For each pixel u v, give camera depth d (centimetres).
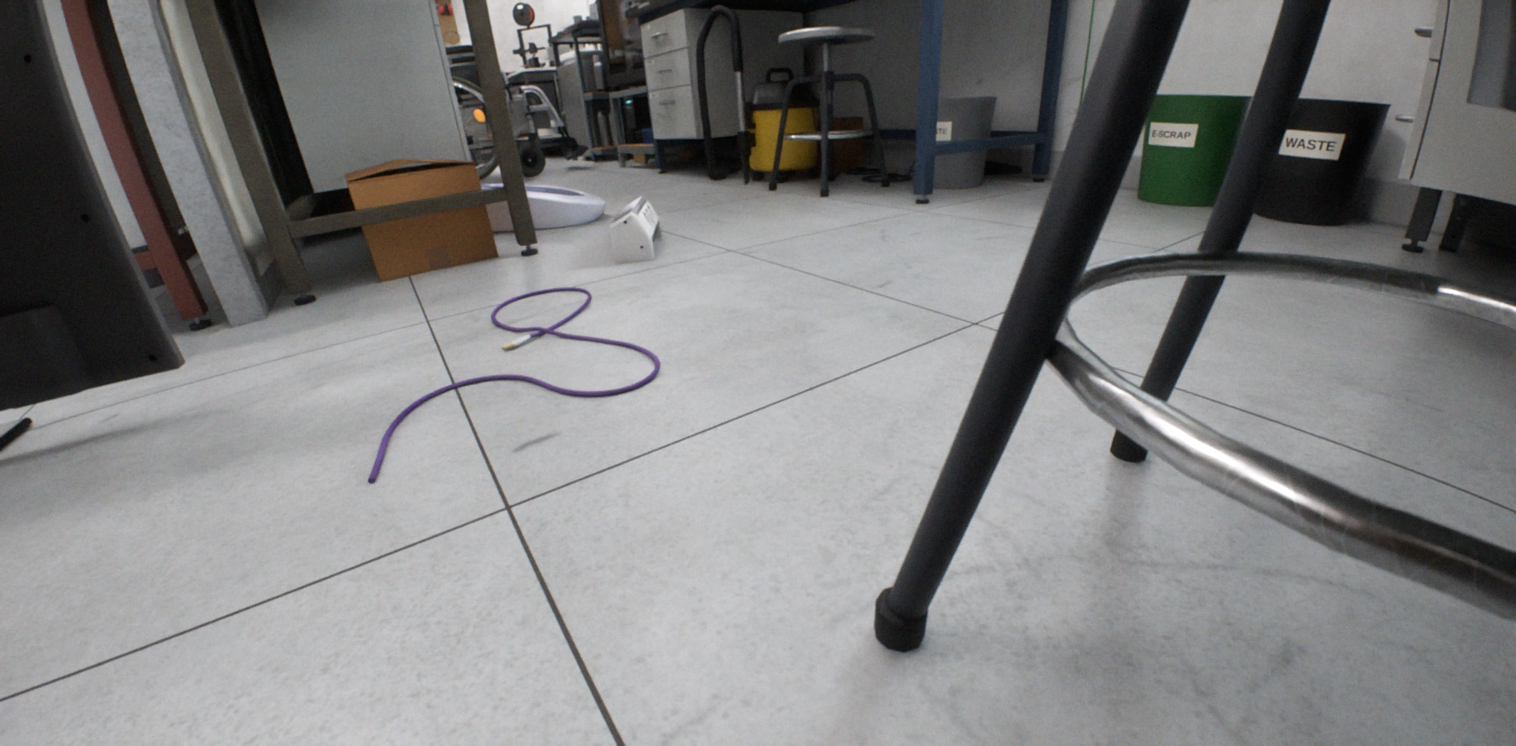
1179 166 134.4
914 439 48.9
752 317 79.6
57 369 52.7
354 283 117.6
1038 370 21.7
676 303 87.7
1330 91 119.6
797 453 48.2
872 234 123.4
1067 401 52.9
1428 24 97.8
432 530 41.7
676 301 88.6
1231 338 63.4
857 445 48.7
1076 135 17.9
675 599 34.5
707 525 40.6
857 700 27.7
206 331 94.9
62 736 25.4
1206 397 51.7
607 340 73.8
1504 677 22.4
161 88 77.9
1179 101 128.3
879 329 72.5
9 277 49.0
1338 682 25.0
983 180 193.4
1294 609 29.4
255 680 29.8
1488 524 32.3
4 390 50.6
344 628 33.3
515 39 529.6
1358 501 11.7
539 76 502.5
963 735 25.5
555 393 61.8
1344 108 102.1
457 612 34.3
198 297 95.1
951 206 149.8
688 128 242.4
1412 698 23.2
